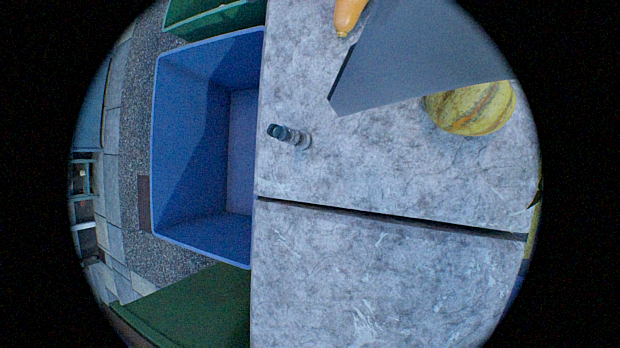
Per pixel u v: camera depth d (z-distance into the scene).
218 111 0.809
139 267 2.166
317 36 0.292
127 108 2.006
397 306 0.285
